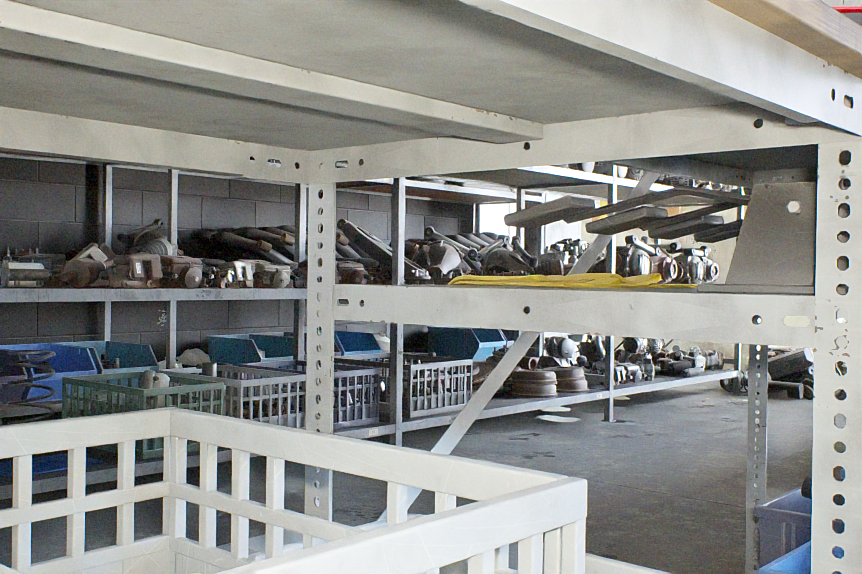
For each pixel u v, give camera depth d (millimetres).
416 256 4520
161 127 908
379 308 1000
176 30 544
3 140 808
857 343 683
